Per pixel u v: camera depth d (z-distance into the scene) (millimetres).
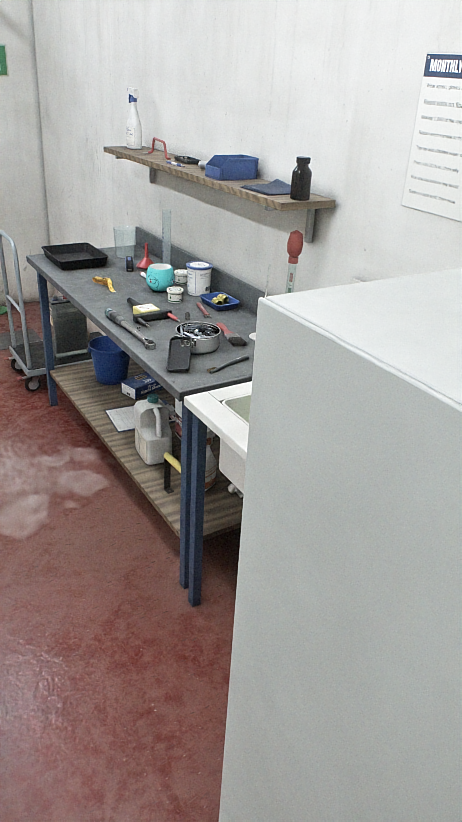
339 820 423
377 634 341
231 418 1789
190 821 1621
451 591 286
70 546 2538
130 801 1658
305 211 2194
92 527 2650
